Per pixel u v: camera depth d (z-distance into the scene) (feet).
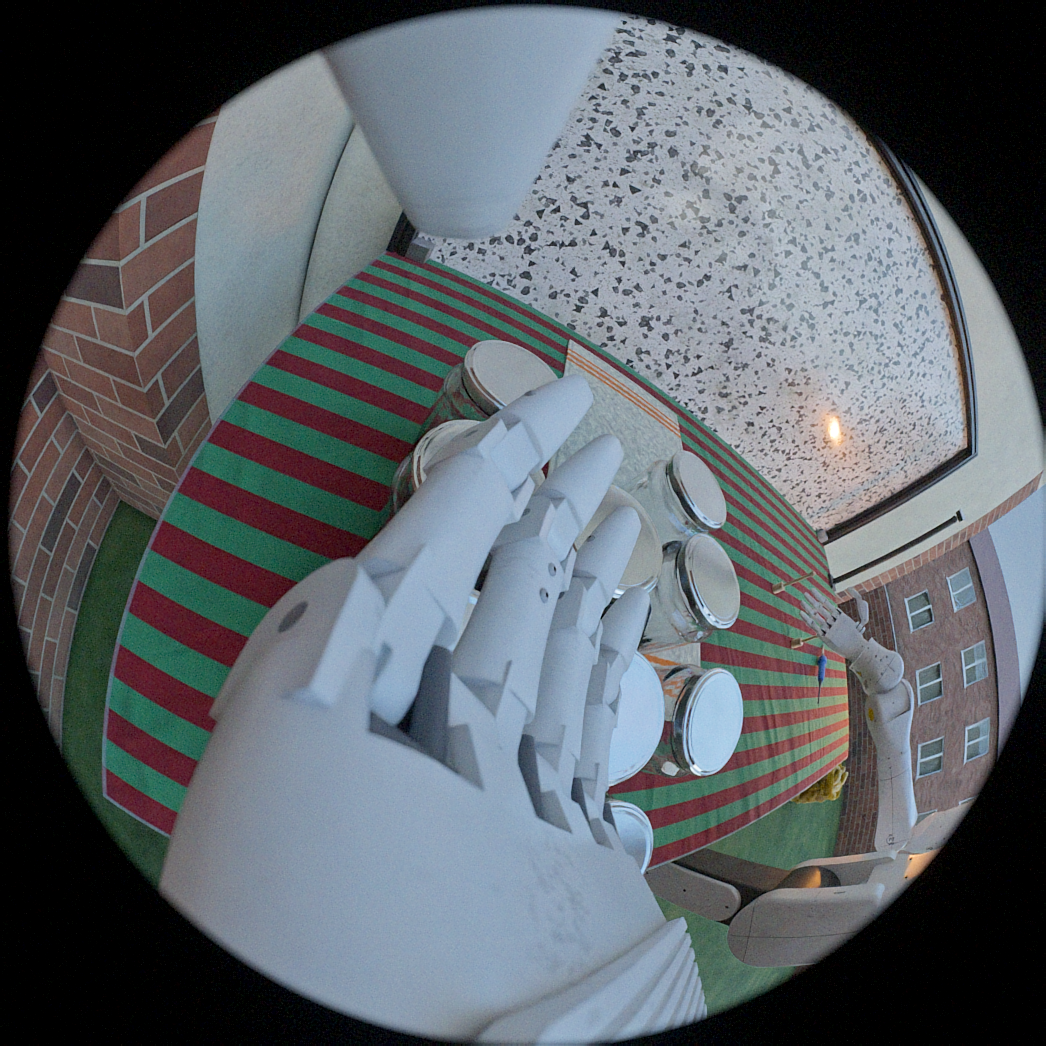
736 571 2.040
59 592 1.028
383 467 1.124
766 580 2.262
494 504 0.174
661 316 2.003
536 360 0.907
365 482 1.071
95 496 1.541
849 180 0.699
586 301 2.003
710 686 0.730
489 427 0.199
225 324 1.432
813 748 1.923
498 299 1.923
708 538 0.965
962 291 0.831
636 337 2.178
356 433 1.116
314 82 0.437
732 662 1.675
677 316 1.977
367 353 1.268
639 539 0.798
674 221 1.423
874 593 10.019
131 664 0.462
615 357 2.341
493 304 1.868
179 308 0.900
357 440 1.109
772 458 2.893
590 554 0.292
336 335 1.221
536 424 0.223
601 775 0.209
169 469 1.486
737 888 0.980
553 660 0.221
